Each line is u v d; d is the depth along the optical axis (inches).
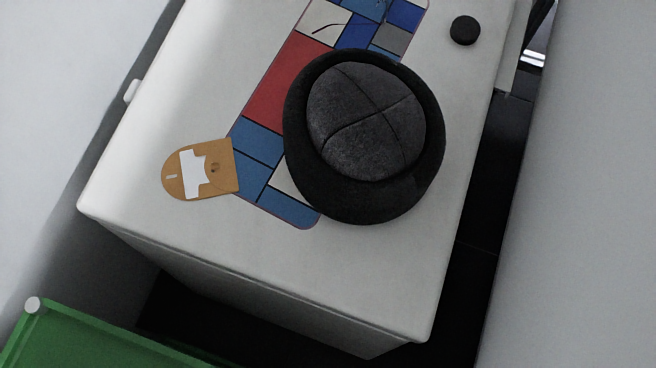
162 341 56.25
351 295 31.67
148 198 33.52
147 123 35.41
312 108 30.22
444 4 39.58
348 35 38.32
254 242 32.68
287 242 32.73
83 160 39.14
